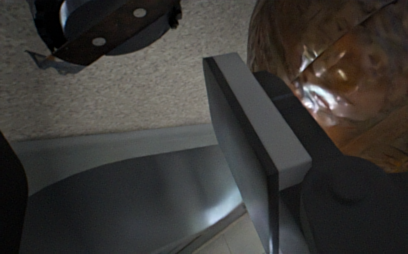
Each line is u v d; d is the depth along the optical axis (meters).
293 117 0.060
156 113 0.214
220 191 0.671
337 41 0.101
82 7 0.102
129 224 0.599
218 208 0.676
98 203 0.582
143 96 0.192
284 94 0.065
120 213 0.598
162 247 0.618
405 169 0.124
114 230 0.576
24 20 0.117
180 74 0.192
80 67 0.122
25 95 0.146
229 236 0.839
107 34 0.116
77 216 0.549
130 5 0.111
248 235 0.804
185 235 0.659
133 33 0.122
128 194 0.626
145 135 0.225
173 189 0.693
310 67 0.106
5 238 0.051
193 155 0.709
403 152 0.118
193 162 0.709
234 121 0.055
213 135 0.287
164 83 0.191
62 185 0.558
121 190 0.621
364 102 0.102
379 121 0.107
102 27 0.112
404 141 0.114
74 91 0.160
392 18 0.098
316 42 0.105
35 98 0.151
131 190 0.634
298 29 0.109
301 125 0.058
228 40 0.188
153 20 0.121
